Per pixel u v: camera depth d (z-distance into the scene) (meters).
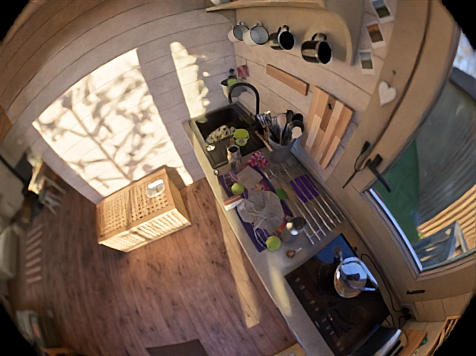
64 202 2.015
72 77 0.571
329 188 0.802
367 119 0.433
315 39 0.446
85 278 1.263
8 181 1.298
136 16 0.549
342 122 0.544
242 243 0.746
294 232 0.594
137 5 0.491
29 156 1.715
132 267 1.435
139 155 1.364
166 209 1.317
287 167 0.981
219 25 0.846
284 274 0.637
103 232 1.194
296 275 0.580
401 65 0.216
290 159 0.990
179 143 1.514
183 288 1.323
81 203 1.982
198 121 1.359
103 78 0.732
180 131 1.418
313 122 0.707
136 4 0.482
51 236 1.572
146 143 1.318
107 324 0.939
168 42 0.800
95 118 0.887
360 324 0.361
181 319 1.119
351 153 0.573
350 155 0.582
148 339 0.929
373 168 0.428
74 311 0.901
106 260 1.459
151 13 0.583
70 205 1.968
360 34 0.284
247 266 1.435
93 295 1.142
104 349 0.678
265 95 1.025
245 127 1.331
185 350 0.893
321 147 0.731
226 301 1.237
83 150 0.980
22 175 1.692
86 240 1.601
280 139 0.925
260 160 0.964
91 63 0.603
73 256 1.426
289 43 0.571
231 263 1.464
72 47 0.431
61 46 0.366
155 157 1.481
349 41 0.306
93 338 0.734
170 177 1.789
